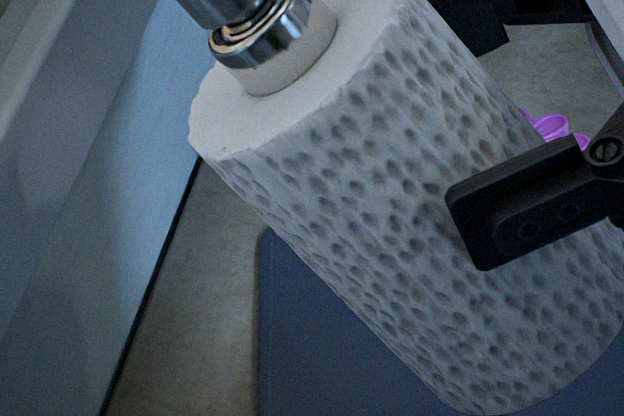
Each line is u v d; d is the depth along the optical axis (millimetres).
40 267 761
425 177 512
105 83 710
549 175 505
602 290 552
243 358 868
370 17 512
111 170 847
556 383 553
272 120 508
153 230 923
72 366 811
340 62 505
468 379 555
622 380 835
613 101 1000
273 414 835
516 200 505
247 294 902
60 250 784
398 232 518
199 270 919
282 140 501
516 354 545
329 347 866
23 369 749
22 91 625
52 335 782
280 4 509
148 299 923
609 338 554
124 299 882
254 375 859
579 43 1045
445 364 552
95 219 828
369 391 842
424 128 509
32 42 645
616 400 826
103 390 859
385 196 512
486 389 556
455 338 543
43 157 647
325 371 854
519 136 535
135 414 845
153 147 912
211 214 952
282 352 866
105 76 710
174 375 863
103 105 710
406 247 521
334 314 883
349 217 516
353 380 848
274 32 507
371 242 521
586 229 551
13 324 734
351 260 528
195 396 851
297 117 499
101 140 829
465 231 512
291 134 498
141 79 883
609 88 1010
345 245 525
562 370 551
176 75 944
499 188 504
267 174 511
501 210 505
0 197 608
